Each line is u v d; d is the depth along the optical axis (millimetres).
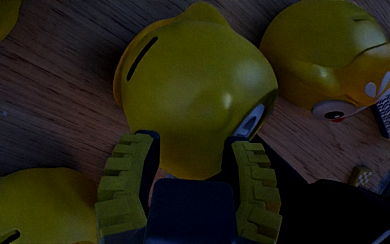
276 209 155
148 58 227
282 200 249
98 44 276
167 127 219
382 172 540
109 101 297
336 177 490
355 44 275
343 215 205
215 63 215
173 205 95
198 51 218
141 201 150
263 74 227
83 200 251
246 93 216
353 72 269
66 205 241
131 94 233
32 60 259
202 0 301
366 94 281
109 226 133
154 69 221
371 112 470
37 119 276
